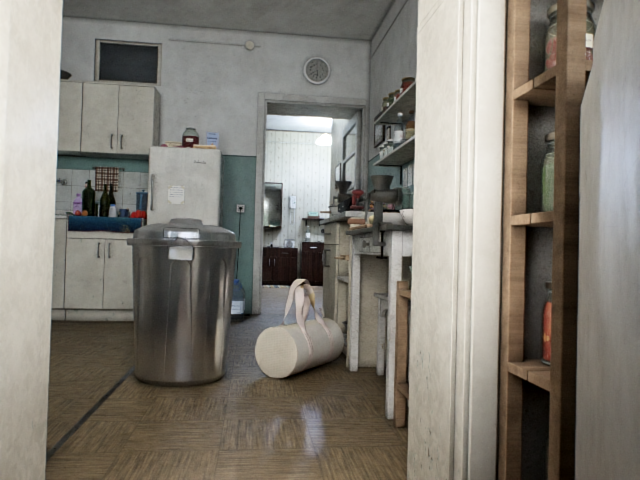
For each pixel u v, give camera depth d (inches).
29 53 46.57
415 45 150.09
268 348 105.27
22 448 47.55
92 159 195.36
